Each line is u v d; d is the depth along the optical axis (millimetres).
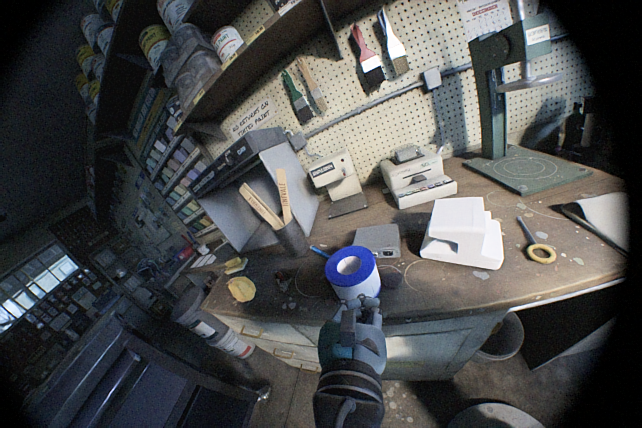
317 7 301
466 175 408
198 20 370
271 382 958
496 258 181
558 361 267
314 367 749
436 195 403
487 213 197
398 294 275
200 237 1400
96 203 1419
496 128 316
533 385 286
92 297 1786
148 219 1572
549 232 158
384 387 657
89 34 363
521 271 161
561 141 301
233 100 659
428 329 256
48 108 611
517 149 326
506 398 325
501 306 162
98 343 445
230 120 733
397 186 500
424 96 458
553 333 255
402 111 518
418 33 341
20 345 797
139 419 427
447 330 244
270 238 772
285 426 684
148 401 503
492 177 323
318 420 75
